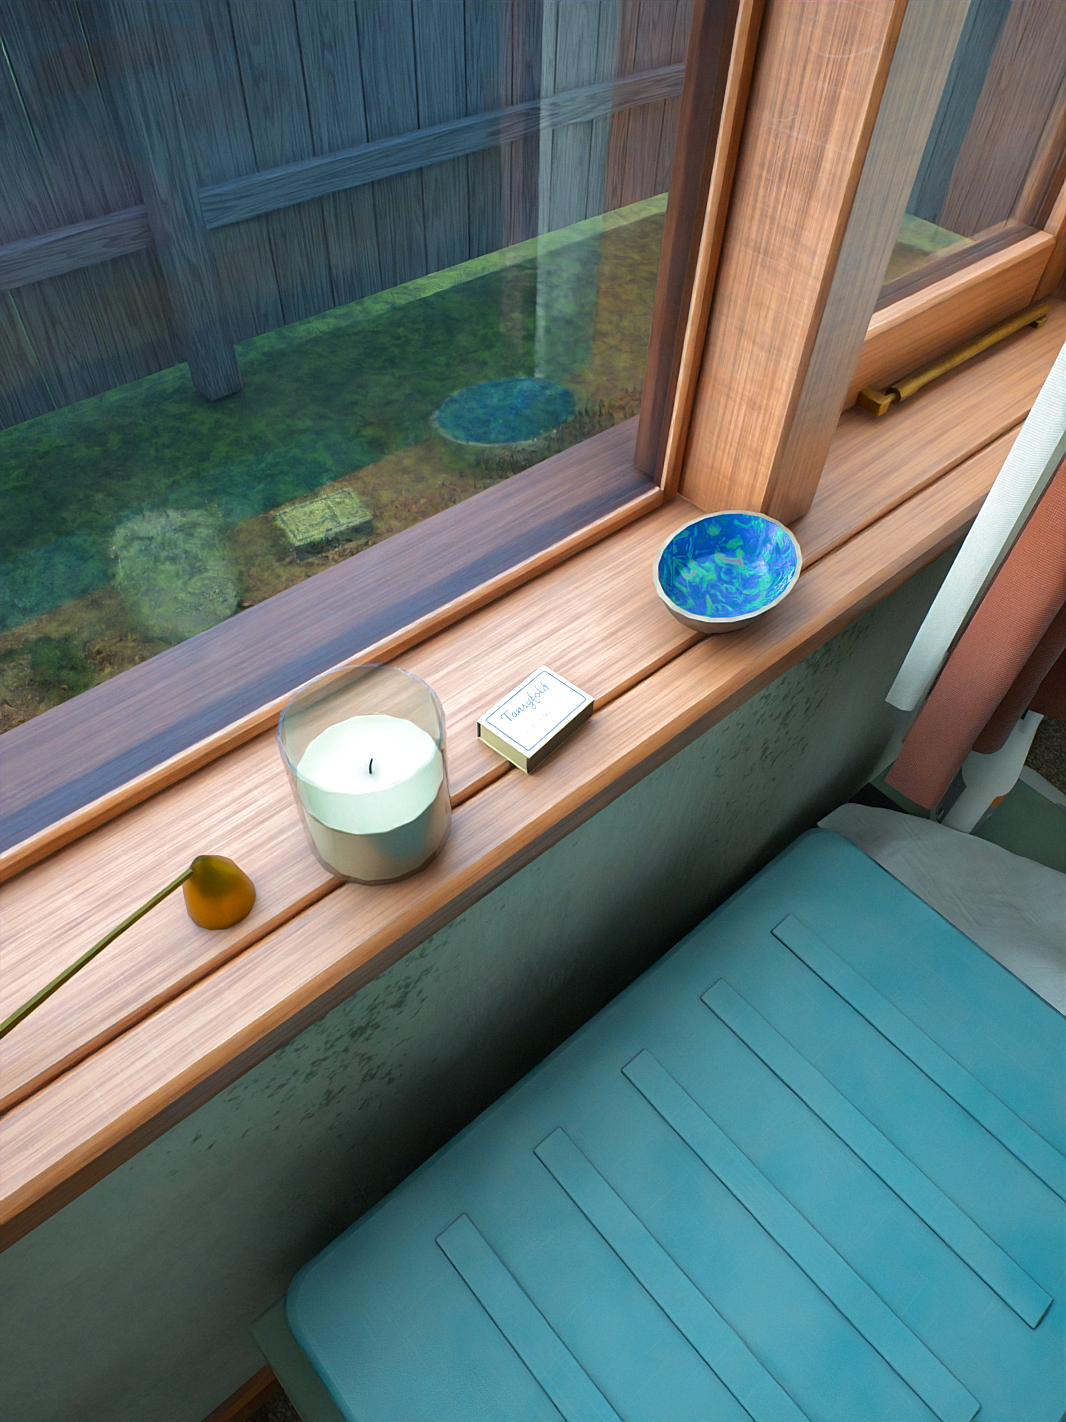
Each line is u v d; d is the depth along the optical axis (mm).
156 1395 761
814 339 485
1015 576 520
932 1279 540
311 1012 410
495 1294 527
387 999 565
